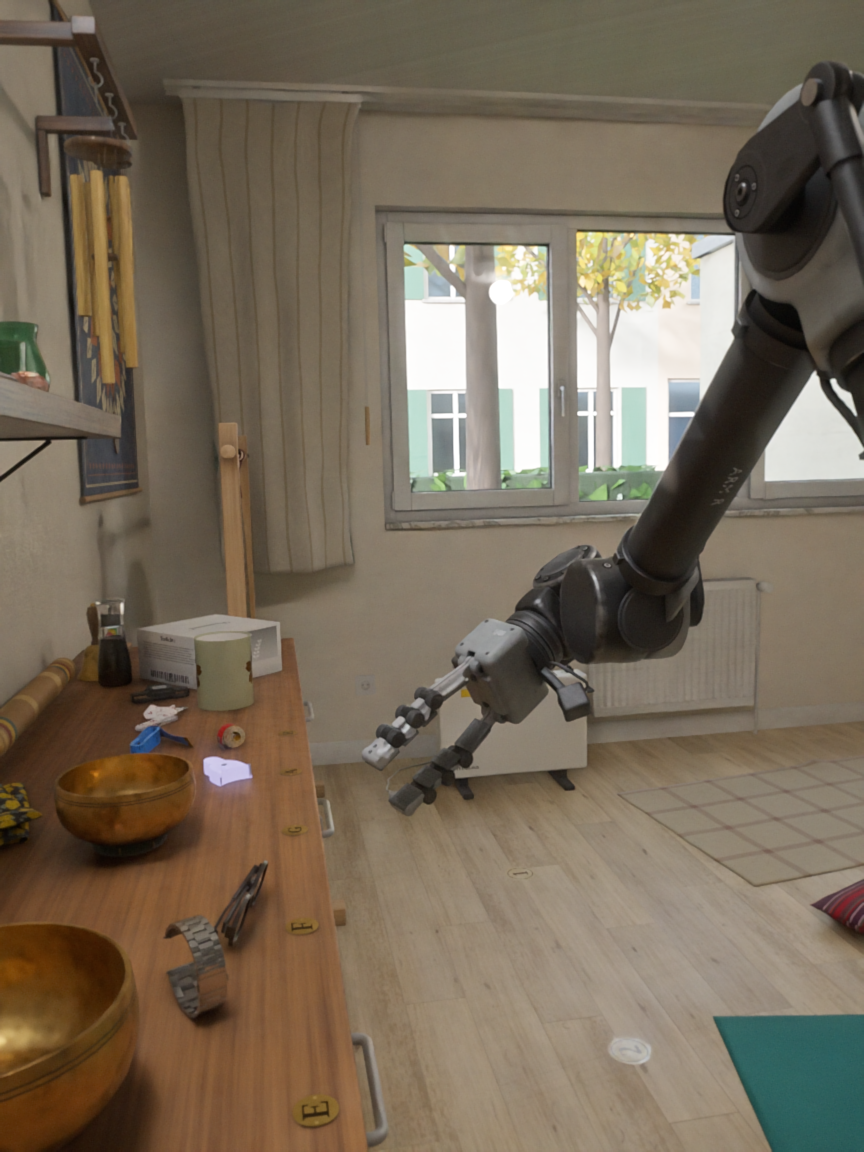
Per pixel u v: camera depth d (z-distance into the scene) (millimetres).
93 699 1671
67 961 644
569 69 3146
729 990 2081
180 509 3535
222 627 1811
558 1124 1673
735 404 583
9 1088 478
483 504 3790
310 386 3340
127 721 1519
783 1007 2009
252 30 2799
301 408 3324
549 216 3713
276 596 3637
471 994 2098
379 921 2447
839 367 464
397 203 3534
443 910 2499
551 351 3773
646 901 2517
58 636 1932
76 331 2185
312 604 3665
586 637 777
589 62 3093
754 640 3911
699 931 2348
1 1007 638
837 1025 1930
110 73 1647
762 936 2312
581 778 3505
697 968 2177
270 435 3330
